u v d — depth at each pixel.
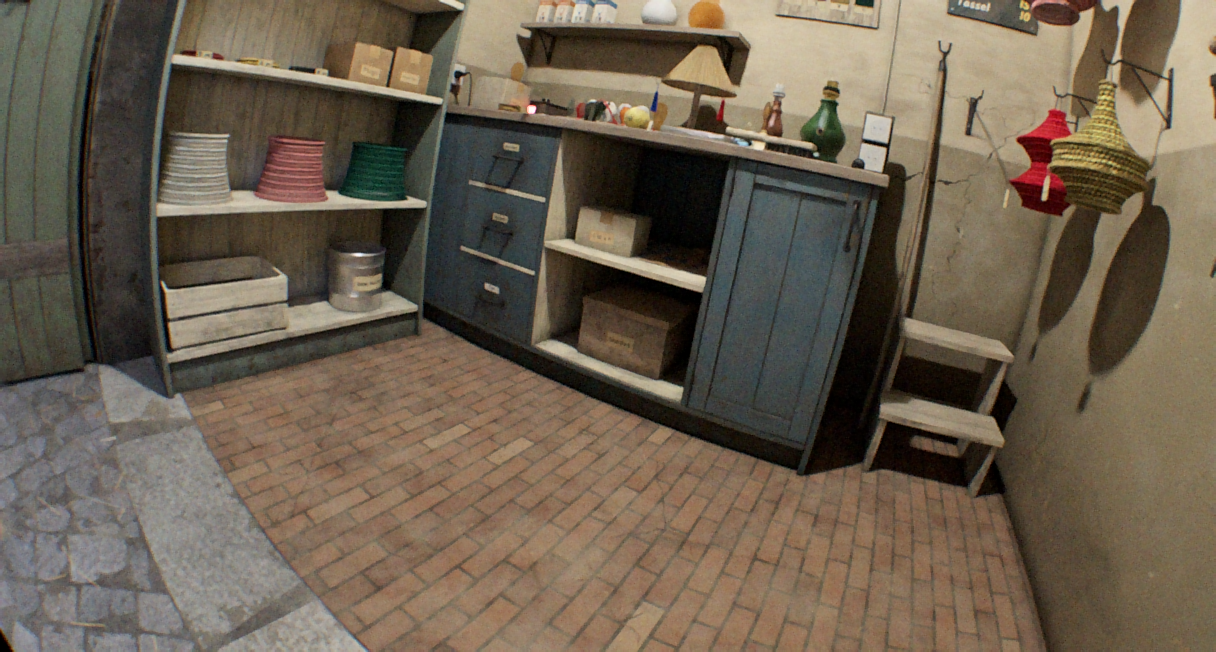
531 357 1.624
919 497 1.232
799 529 1.049
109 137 0.599
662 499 1.089
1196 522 0.392
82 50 0.428
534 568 0.771
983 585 0.846
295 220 1.298
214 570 0.414
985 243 1.617
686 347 1.766
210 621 0.319
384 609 0.549
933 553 0.976
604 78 2.099
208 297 0.841
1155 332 0.702
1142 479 0.590
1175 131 0.714
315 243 1.393
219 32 0.860
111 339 0.659
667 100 2.003
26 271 0.339
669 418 1.456
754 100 1.880
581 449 1.228
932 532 1.064
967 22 1.572
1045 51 1.474
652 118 2.031
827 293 1.244
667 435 1.402
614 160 1.824
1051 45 1.462
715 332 1.355
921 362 1.722
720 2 1.897
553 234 1.575
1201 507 0.396
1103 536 0.636
